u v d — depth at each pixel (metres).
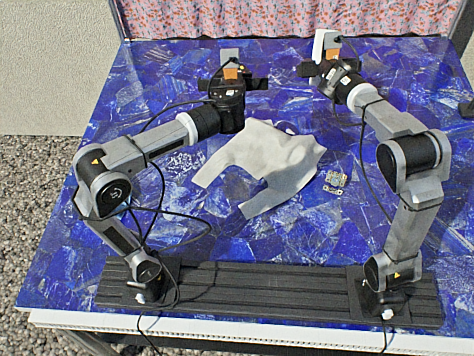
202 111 0.668
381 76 1.393
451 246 0.992
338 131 1.253
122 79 1.494
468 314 0.892
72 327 0.977
